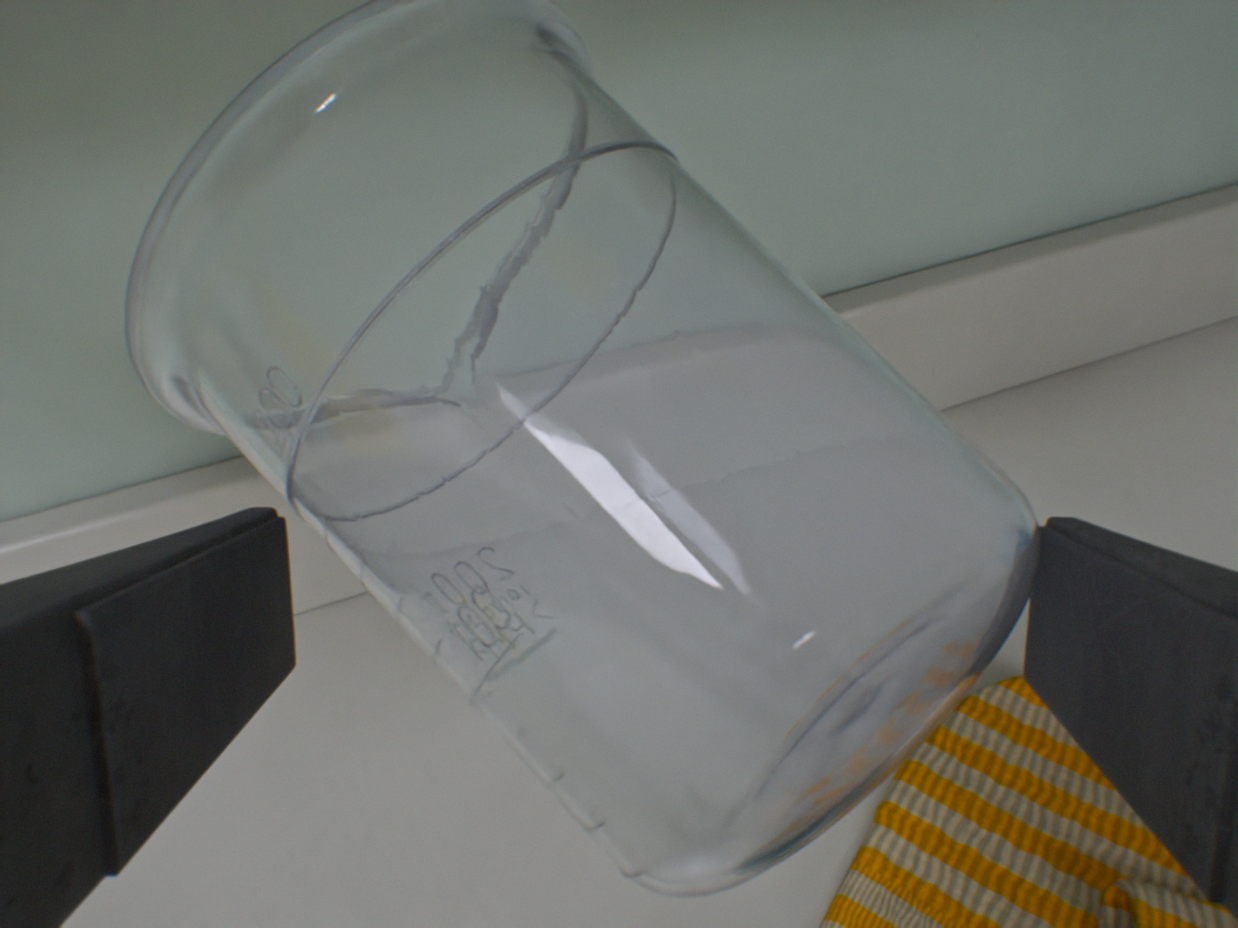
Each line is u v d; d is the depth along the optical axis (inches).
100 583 2.93
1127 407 20.12
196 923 13.06
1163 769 3.07
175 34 11.03
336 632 16.70
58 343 12.91
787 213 16.20
